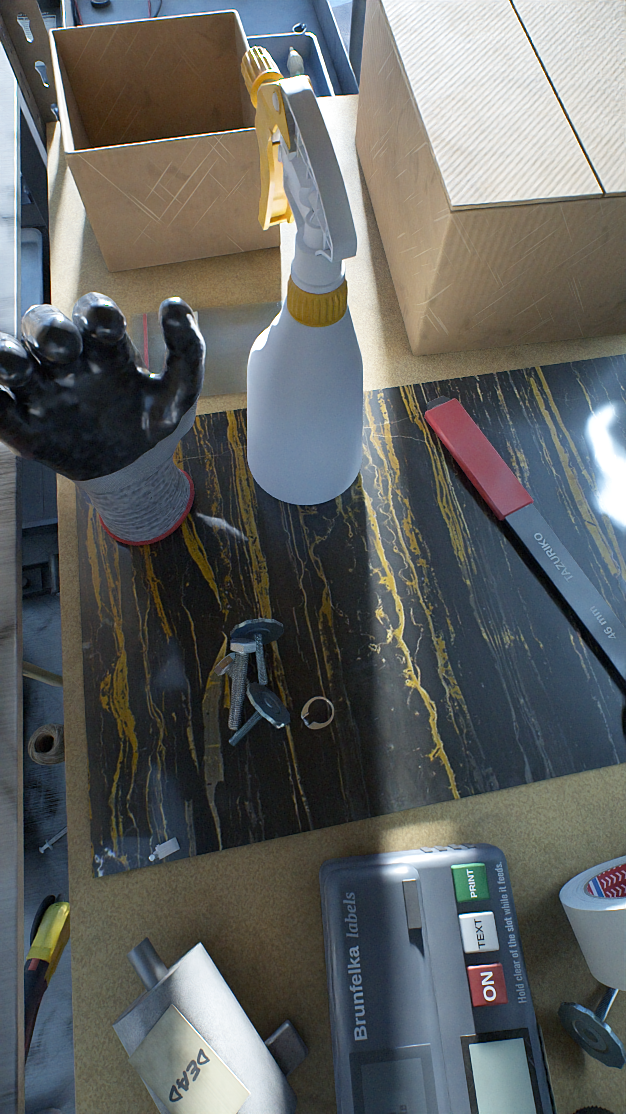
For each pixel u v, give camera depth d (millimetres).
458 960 317
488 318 481
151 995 288
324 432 369
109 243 511
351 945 301
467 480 465
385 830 369
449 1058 300
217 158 466
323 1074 322
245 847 363
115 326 244
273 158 274
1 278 597
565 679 407
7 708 438
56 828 989
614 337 527
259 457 415
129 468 364
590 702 401
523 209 388
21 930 391
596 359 515
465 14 461
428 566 436
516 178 390
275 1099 283
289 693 398
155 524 419
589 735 393
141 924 346
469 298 456
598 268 448
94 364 303
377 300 535
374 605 423
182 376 327
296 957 342
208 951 342
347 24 1439
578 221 404
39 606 1134
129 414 338
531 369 509
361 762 382
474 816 373
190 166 466
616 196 392
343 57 787
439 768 382
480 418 488
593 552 444
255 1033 304
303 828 366
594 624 416
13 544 488
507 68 436
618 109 421
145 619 414
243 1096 272
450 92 423
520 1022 307
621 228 415
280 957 342
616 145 406
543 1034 332
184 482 432
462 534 447
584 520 454
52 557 1140
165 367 330
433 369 507
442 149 399
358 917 306
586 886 335
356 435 403
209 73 550
